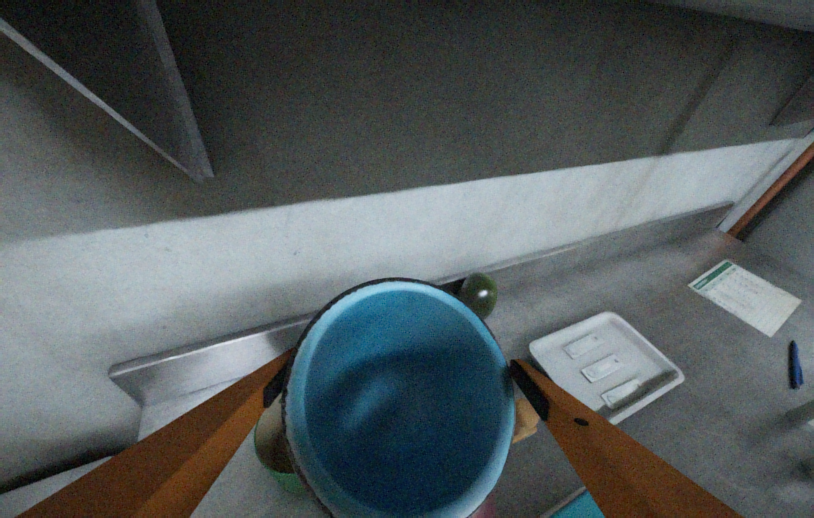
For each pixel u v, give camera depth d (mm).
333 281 398
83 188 228
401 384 175
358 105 274
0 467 359
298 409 102
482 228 460
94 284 275
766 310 629
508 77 320
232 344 373
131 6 164
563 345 510
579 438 82
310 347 113
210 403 84
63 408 344
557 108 374
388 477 135
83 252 255
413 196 366
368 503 98
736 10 290
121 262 272
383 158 317
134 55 152
